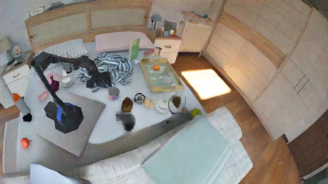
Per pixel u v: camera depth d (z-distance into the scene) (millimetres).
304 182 1021
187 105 985
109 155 672
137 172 523
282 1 657
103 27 1360
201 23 2034
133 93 964
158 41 1650
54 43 1165
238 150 742
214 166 600
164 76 1042
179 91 1062
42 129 640
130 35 1298
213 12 1865
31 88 821
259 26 1301
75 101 810
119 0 1116
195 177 548
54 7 827
